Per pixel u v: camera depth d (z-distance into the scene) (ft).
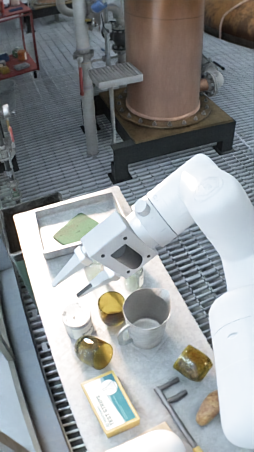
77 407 2.998
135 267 1.892
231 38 15.740
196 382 3.128
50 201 6.150
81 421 2.907
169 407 2.929
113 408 2.806
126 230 1.703
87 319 3.314
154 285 3.864
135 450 1.828
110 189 4.884
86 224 4.414
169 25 7.220
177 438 1.902
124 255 1.767
